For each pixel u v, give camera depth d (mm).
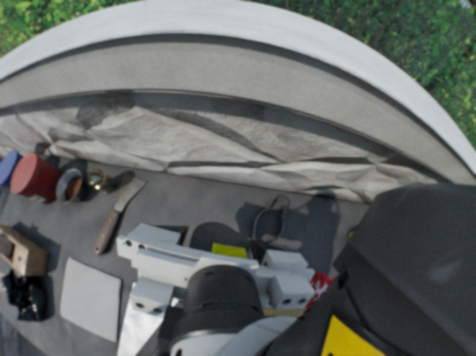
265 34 88
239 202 337
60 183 258
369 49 181
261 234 315
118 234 275
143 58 96
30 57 72
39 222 239
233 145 236
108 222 266
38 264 184
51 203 265
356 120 130
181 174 352
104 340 178
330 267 299
